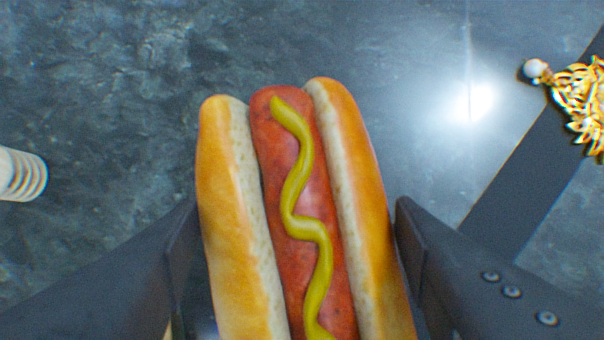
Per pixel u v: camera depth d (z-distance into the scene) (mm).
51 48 194
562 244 181
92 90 191
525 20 194
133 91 191
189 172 186
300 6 195
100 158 187
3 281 181
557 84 185
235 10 195
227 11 195
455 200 184
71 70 192
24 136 189
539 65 183
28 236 183
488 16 194
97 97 191
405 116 189
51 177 186
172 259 122
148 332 105
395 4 195
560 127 187
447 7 195
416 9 195
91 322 89
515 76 191
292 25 194
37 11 196
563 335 83
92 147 188
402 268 180
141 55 193
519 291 97
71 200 185
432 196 184
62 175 186
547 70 187
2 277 181
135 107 190
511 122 188
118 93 191
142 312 101
